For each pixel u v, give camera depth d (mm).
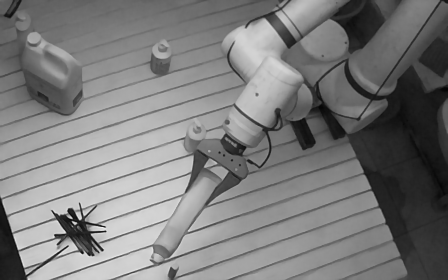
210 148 1473
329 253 2021
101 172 2076
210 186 1547
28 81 2029
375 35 1632
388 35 1569
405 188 2866
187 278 2005
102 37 2181
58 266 2013
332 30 1824
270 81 1349
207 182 1547
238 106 1406
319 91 1853
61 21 2195
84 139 2100
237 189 2065
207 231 2036
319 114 2129
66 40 2189
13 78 2148
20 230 2042
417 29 1486
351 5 2847
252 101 1380
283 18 1448
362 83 1718
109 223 2041
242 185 2068
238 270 2010
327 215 2047
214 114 2119
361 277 2005
